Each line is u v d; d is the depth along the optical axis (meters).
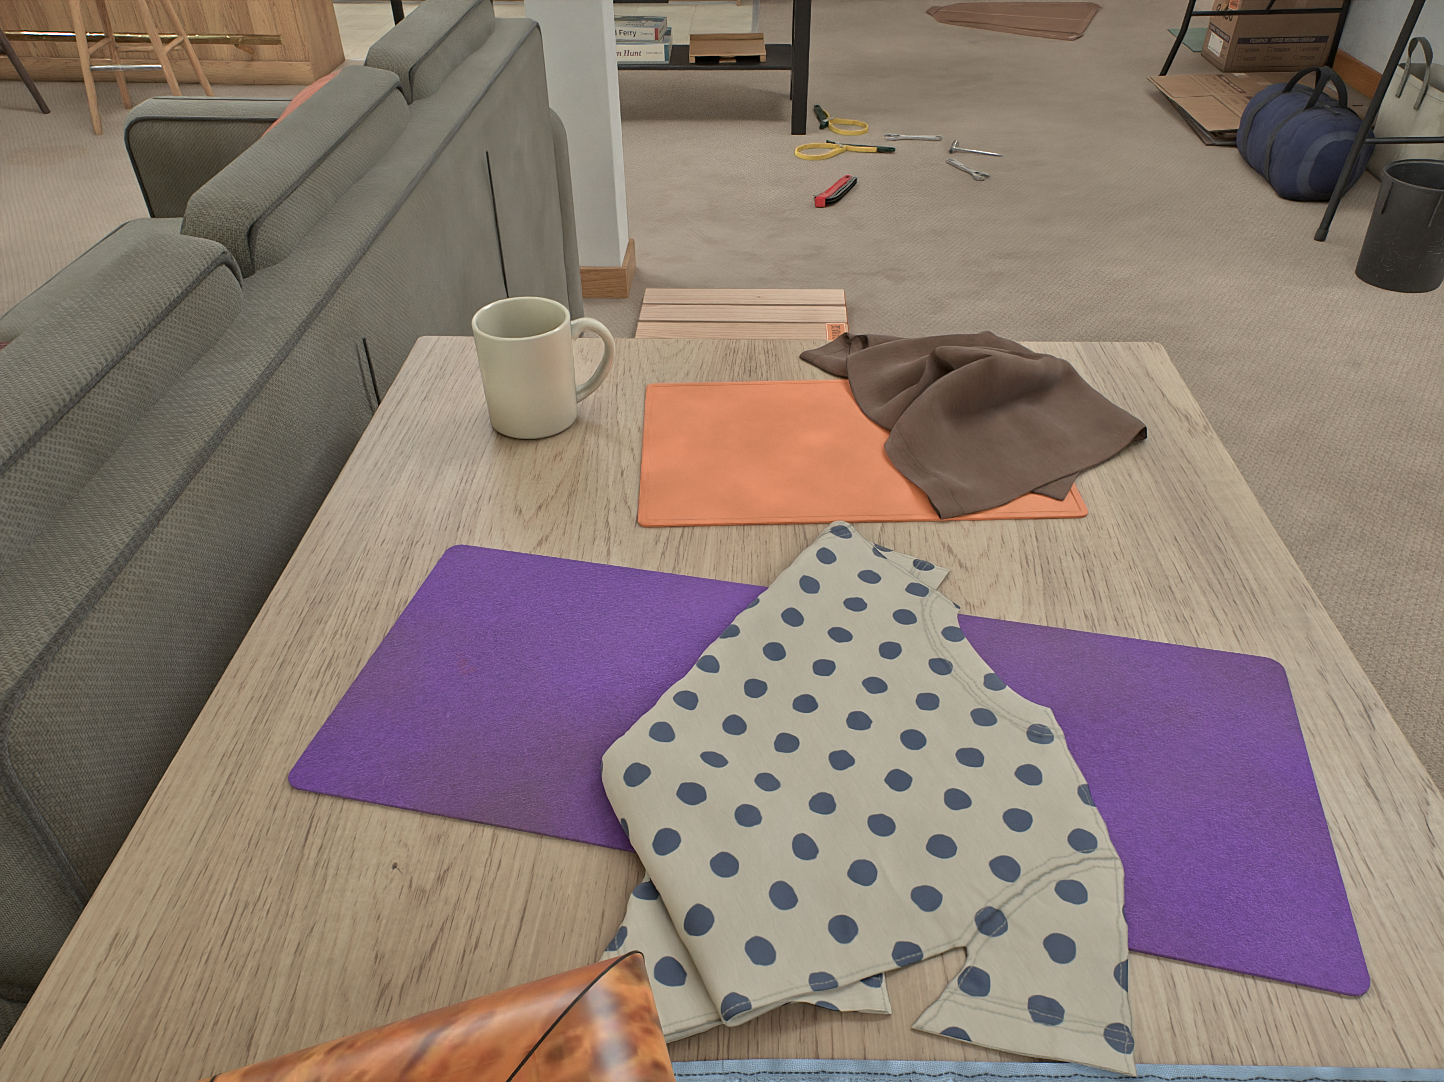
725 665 0.671
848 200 3.428
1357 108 3.918
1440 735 1.625
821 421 0.921
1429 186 2.848
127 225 2.156
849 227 3.249
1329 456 2.223
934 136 3.887
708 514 0.816
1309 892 0.551
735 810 0.573
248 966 0.528
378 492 0.848
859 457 0.876
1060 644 0.697
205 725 0.654
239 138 2.146
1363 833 0.582
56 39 4.363
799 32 3.750
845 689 0.662
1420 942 0.532
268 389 0.916
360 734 0.643
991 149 3.796
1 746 0.607
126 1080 0.486
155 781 0.746
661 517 0.814
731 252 3.112
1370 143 2.974
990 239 3.158
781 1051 0.491
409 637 0.711
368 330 1.112
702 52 3.957
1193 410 0.930
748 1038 0.496
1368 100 4.143
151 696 0.740
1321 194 3.298
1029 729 0.636
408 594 0.749
